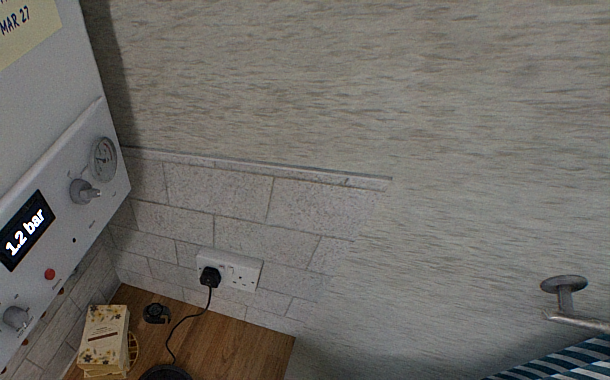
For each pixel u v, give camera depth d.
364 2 0.279
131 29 0.381
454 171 0.359
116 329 0.757
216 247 0.655
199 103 0.422
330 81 0.339
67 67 0.289
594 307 0.421
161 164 0.530
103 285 0.940
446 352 0.630
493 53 0.272
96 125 0.335
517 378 0.548
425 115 0.328
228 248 0.640
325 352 0.846
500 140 0.318
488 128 0.315
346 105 0.351
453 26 0.269
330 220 0.477
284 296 0.696
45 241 0.321
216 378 0.810
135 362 0.833
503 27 0.258
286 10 0.306
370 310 0.623
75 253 0.372
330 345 0.803
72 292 0.808
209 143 0.466
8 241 0.277
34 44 0.252
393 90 0.322
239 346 0.844
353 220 0.460
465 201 0.380
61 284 0.367
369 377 0.856
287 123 0.394
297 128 0.394
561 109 0.282
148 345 0.893
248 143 0.439
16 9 0.231
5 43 0.231
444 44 0.280
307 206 0.474
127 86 0.446
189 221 0.622
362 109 0.347
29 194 0.284
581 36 0.245
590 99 0.270
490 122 0.310
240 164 0.463
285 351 0.814
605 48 0.245
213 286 0.688
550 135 0.299
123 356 0.756
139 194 0.619
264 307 0.772
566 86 0.269
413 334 0.627
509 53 0.268
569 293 0.399
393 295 0.562
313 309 0.704
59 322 0.799
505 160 0.330
